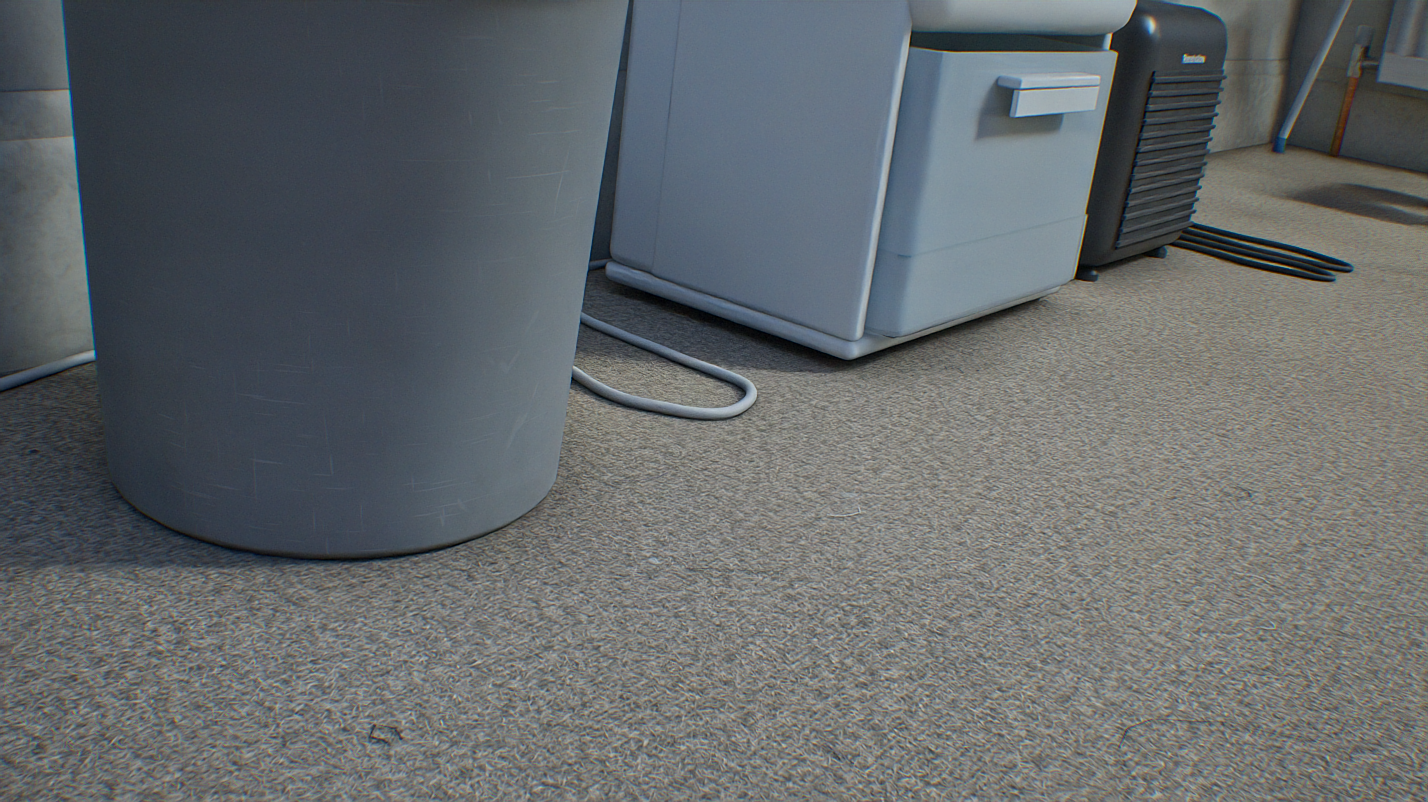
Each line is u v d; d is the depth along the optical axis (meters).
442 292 0.486
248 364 0.480
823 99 0.772
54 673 0.424
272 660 0.447
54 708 0.407
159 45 0.443
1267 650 0.536
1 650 0.432
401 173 0.461
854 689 0.474
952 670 0.494
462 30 0.450
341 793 0.387
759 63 0.794
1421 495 0.724
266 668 0.442
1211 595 0.578
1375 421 0.841
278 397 0.484
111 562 0.494
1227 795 0.437
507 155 0.481
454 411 0.510
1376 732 0.485
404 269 0.475
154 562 0.498
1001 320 0.960
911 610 0.534
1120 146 1.055
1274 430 0.800
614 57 0.527
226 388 0.485
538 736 0.425
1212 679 0.509
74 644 0.441
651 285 0.880
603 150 0.547
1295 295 1.155
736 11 0.797
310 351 0.478
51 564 0.487
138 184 0.467
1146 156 1.081
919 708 0.467
